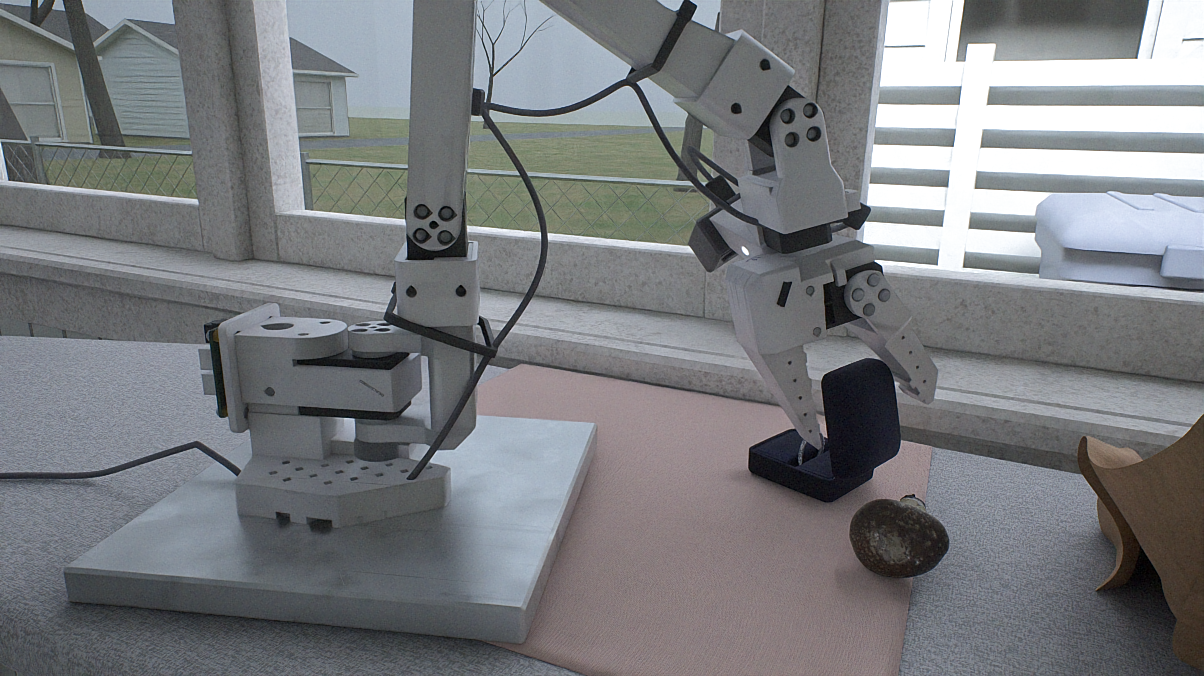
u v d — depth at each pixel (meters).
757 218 0.387
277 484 0.347
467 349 0.346
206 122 0.868
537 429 0.450
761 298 0.365
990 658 0.297
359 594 0.298
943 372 0.561
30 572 0.336
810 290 0.370
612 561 0.352
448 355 0.350
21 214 1.089
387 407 0.357
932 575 0.349
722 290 0.678
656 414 0.525
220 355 0.365
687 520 0.389
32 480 0.416
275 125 0.872
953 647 0.302
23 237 1.023
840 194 0.351
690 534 0.376
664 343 0.618
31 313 0.947
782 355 0.381
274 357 0.357
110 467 0.432
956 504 0.414
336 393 0.358
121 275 0.835
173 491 0.407
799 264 0.372
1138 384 0.544
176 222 0.959
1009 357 0.596
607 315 0.698
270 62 0.856
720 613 0.318
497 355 0.647
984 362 0.585
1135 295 0.554
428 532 0.340
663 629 0.306
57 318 0.927
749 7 0.614
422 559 0.320
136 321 0.866
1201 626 0.284
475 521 0.349
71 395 0.535
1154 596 0.339
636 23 0.321
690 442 0.482
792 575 0.345
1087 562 0.364
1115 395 0.521
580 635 0.301
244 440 0.470
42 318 0.940
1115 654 0.302
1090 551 0.373
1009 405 0.500
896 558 0.336
